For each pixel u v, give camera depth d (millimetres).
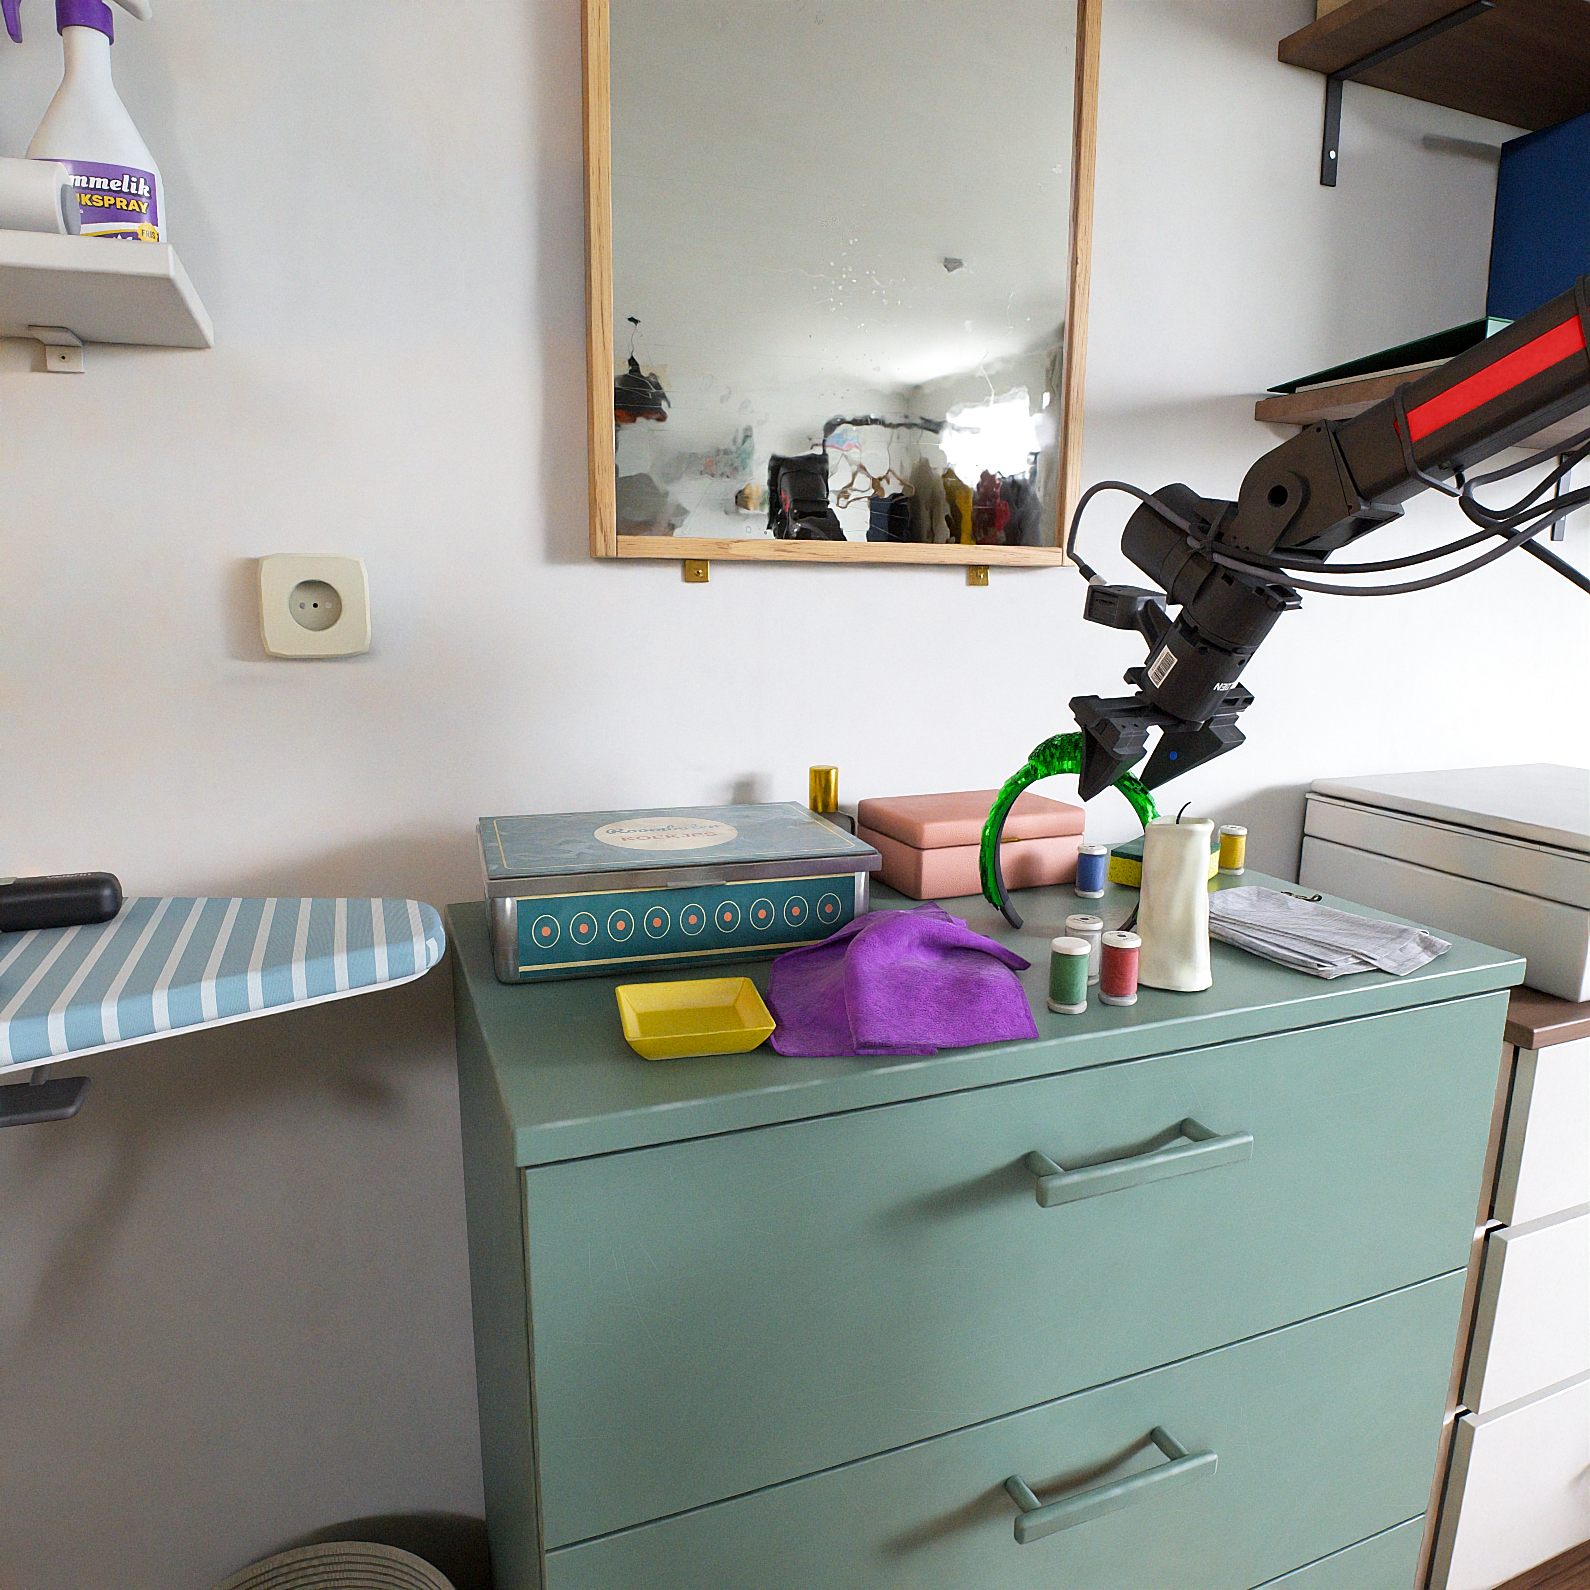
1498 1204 989
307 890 905
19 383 771
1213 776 1237
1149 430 1126
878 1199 641
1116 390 1103
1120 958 710
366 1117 955
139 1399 925
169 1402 934
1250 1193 756
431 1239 996
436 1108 977
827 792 1000
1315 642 1259
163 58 767
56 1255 881
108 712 829
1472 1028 814
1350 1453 854
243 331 817
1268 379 1170
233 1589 898
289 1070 924
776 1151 609
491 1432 886
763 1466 645
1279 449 663
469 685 924
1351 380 1071
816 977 748
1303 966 786
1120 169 1061
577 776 971
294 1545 999
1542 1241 1003
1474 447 591
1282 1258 781
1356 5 1012
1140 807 823
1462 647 1350
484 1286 841
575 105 873
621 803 990
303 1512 996
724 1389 625
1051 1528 687
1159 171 1078
